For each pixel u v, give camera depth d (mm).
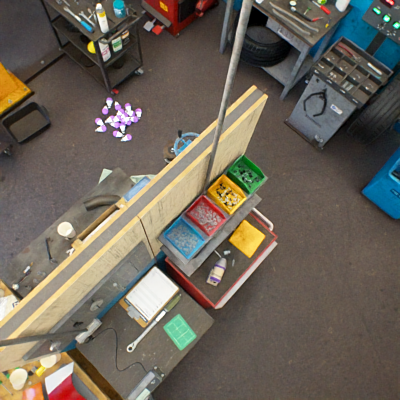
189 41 4014
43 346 1447
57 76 3790
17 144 3525
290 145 3666
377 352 3081
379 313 3184
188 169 1359
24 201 3349
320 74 2878
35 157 3492
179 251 1750
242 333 3077
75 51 3738
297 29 2995
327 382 2989
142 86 3801
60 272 1218
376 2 2632
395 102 2695
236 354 3023
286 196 3490
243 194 1818
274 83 3893
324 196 3509
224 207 1793
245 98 1469
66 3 3078
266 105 3801
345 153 3667
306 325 3123
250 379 2968
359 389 2984
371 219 3457
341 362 3043
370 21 2727
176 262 2024
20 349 1290
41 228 3278
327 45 3620
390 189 3112
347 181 3570
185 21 3945
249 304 3155
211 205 1795
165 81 3835
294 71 3368
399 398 2977
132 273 1835
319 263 3299
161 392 2907
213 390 2929
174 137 3631
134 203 1307
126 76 3634
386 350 3090
